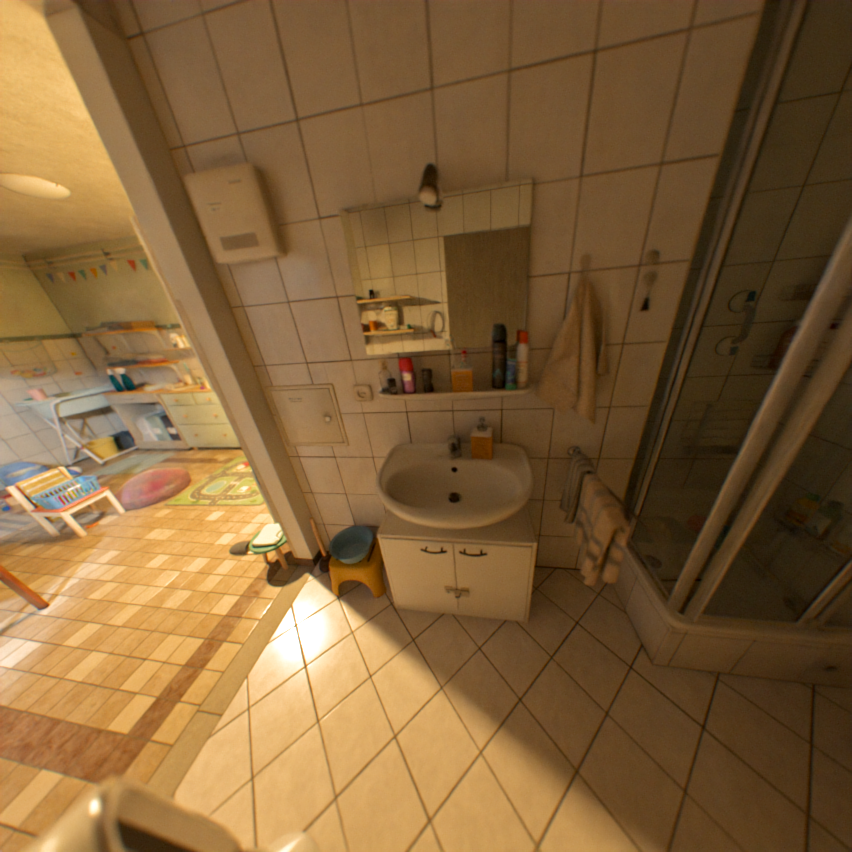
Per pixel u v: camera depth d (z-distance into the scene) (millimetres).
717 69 621
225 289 1016
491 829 722
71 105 1141
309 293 978
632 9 601
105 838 328
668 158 695
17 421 2804
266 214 839
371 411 1161
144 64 763
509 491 945
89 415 3326
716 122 656
